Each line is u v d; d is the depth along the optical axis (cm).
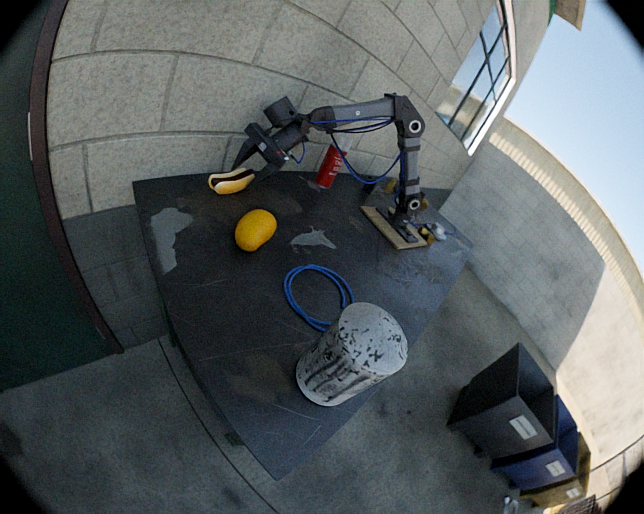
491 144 260.6
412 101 96.4
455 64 90.2
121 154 38.1
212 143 54.9
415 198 70.5
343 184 93.8
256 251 46.2
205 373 25.8
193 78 37.9
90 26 11.2
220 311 33.5
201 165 57.5
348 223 70.4
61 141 23.4
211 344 29.1
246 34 36.5
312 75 57.3
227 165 63.7
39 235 28.6
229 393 25.3
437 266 75.9
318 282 47.1
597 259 171.9
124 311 69.3
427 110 111.0
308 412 27.5
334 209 73.5
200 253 39.7
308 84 59.5
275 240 51.1
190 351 26.9
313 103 66.2
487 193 286.4
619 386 109.2
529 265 260.2
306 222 61.4
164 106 38.5
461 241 111.8
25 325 30.4
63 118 20.7
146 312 79.3
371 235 71.0
